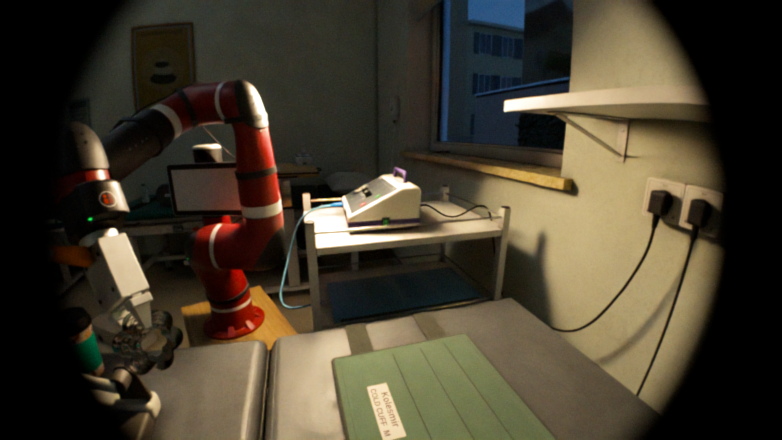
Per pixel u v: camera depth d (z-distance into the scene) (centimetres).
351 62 249.6
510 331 67.6
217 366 56.2
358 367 55.6
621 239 64.8
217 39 217.0
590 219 73.0
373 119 267.1
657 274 56.6
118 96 205.8
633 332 62.0
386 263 251.8
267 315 106.1
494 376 53.0
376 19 245.6
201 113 68.8
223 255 79.1
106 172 38.3
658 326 56.0
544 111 57.4
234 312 94.3
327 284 111.4
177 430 41.2
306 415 46.5
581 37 69.0
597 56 65.6
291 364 58.0
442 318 73.4
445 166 148.8
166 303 186.0
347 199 104.7
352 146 268.1
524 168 99.2
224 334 93.1
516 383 52.5
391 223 88.3
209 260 79.7
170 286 208.4
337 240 80.9
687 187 46.7
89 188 32.5
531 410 45.2
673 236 53.0
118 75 201.7
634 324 61.8
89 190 32.5
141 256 239.6
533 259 94.5
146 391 40.2
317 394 50.9
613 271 67.2
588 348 74.6
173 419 43.1
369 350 61.5
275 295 201.3
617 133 63.6
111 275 33.0
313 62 241.5
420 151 196.0
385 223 87.3
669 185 50.1
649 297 58.4
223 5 211.4
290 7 225.4
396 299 98.5
